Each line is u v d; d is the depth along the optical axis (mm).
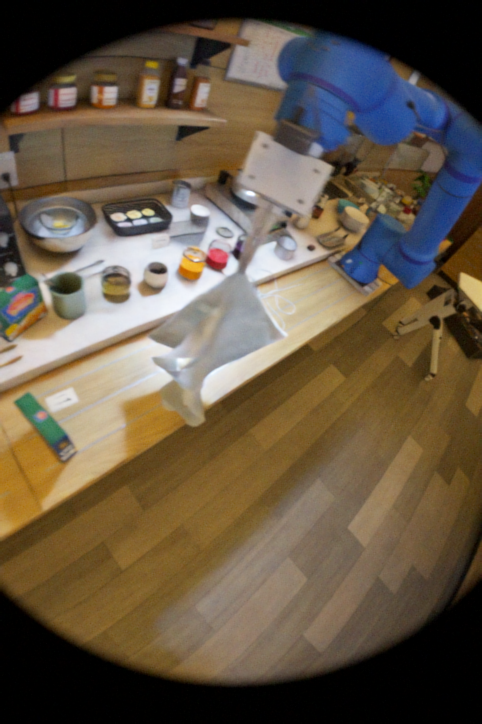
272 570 1303
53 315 775
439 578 1475
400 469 1846
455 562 1559
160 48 797
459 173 731
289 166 370
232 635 1099
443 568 1519
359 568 1411
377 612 1294
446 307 2178
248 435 1670
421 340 2779
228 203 1284
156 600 1105
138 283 934
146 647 984
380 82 310
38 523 1130
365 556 1457
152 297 919
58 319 773
